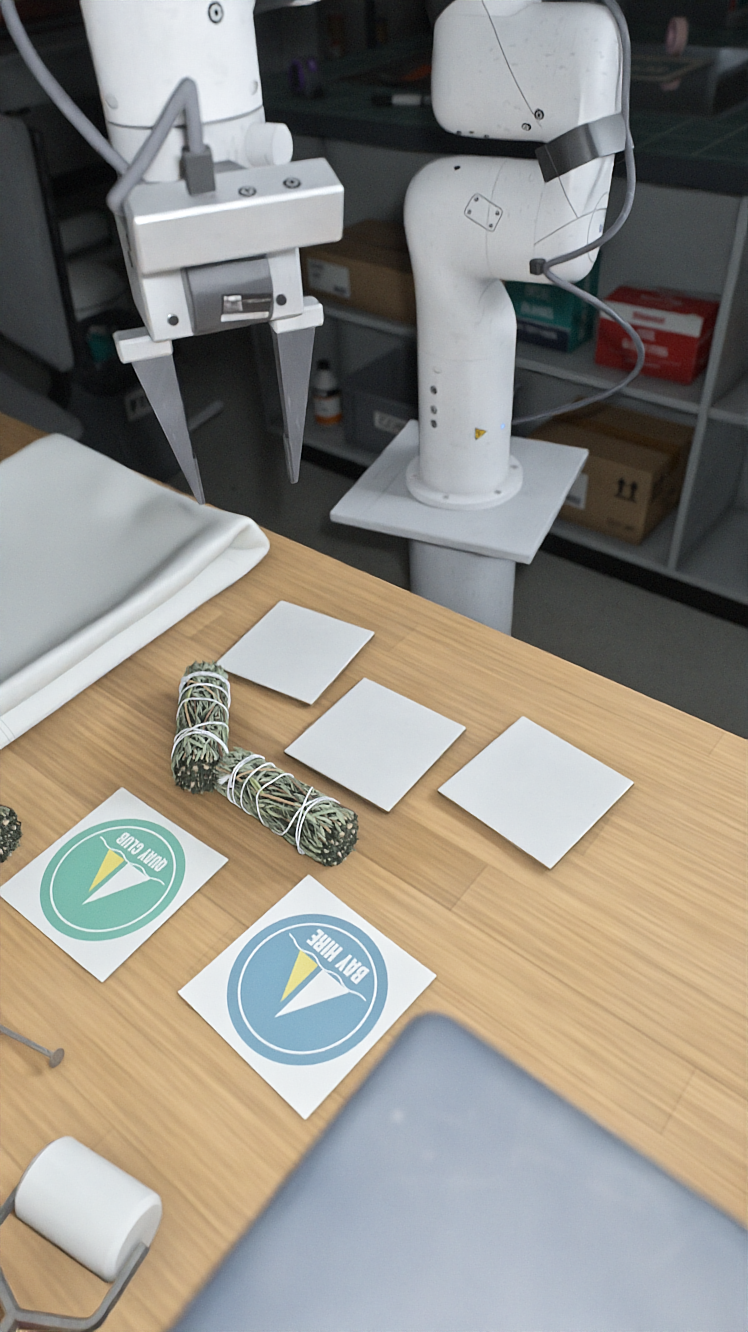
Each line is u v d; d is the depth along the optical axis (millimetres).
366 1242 205
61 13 2945
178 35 384
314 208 387
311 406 2560
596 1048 485
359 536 2272
